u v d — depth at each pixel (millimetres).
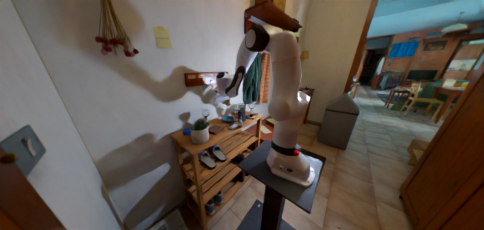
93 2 525
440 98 2948
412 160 1544
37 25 447
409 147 1800
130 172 775
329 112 1872
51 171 312
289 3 1752
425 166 971
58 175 333
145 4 646
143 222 913
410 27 4999
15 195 191
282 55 462
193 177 848
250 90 1406
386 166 1559
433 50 5395
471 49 6141
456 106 861
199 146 747
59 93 515
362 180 1377
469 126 745
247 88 1375
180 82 875
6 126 235
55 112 435
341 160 1680
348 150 1876
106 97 620
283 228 971
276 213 700
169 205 1047
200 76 960
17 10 416
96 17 540
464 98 822
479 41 5976
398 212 1068
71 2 487
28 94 329
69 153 432
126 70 651
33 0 432
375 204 1134
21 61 348
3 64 281
